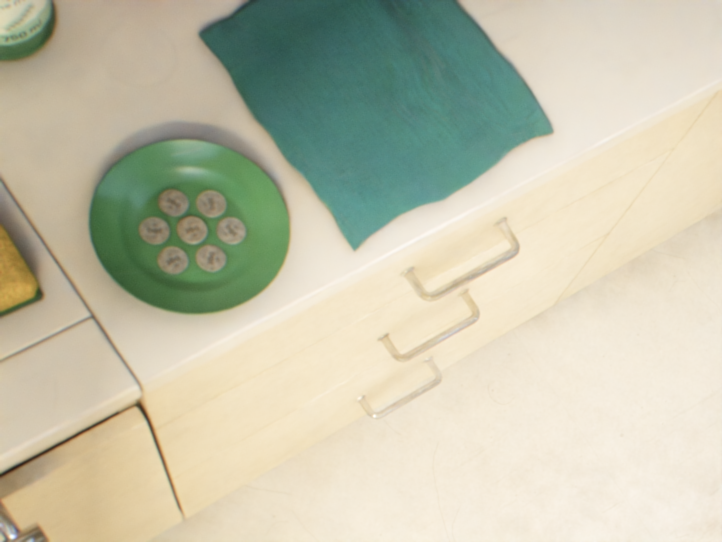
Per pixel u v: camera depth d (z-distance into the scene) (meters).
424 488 1.800
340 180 0.964
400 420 1.809
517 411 1.874
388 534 1.768
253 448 1.426
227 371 1.036
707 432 1.975
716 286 2.038
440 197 0.987
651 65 1.092
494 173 1.018
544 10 1.067
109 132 0.919
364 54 0.996
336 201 0.957
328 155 0.966
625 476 1.911
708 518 1.943
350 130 0.979
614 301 1.969
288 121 0.960
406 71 1.001
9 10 0.843
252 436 1.357
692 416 1.972
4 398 0.855
